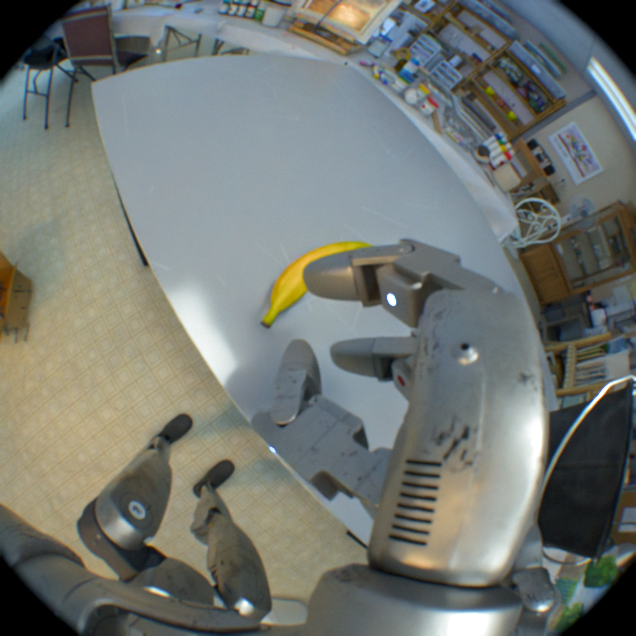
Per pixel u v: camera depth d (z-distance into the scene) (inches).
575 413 9.48
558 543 5.76
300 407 3.59
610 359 41.58
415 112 28.78
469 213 20.60
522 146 72.14
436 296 2.74
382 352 5.52
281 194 11.54
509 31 38.80
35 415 20.36
